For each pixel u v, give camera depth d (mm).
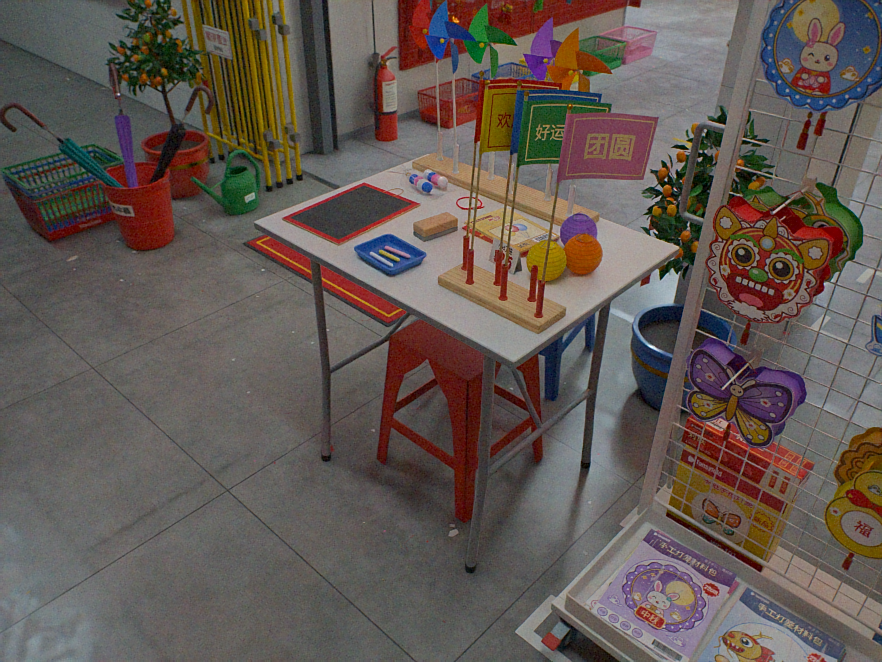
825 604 1655
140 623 1754
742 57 1236
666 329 2391
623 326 2766
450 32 1767
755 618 1606
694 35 6281
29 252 3193
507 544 1948
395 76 4368
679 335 1554
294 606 1793
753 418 1447
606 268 1638
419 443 2022
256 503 2056
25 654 1688
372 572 1874
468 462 1917
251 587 1836
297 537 1962
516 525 1999
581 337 2707
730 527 1683
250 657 1686
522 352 1385
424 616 1773
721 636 1571
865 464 1310
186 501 2061
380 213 1838
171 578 1856
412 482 2124
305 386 2470
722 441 1642
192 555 1913
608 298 1549
